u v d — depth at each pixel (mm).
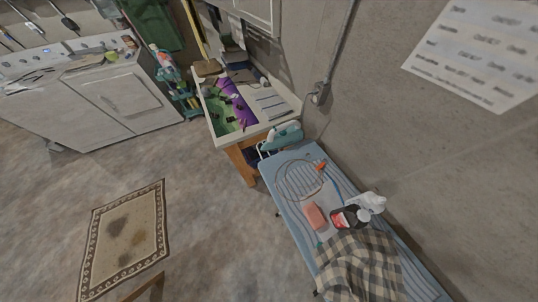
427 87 288
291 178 568
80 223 1161
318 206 499
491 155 241
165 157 1620
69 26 1176
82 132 1422
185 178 1465
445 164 313
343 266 377
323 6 421
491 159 243
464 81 236
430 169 346
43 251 1018
